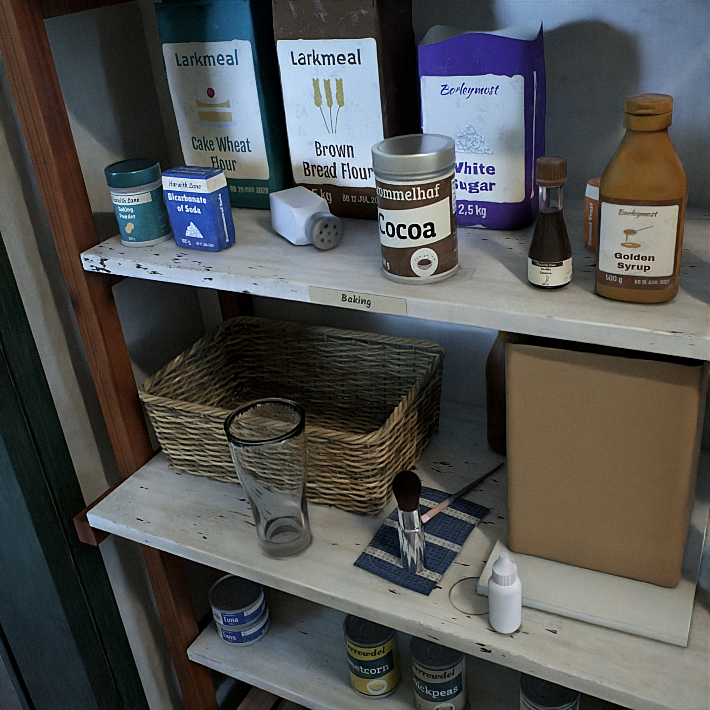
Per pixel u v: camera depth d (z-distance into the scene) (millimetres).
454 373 1225
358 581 925
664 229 706
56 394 1171
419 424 1071
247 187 1077
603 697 785
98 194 1181
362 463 969
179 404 1050
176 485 1116
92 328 1060
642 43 901
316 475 1017
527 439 843
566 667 797
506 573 806
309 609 1373
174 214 970
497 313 765
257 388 1298
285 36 949
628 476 812
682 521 811
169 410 1071
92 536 1108
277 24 950
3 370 1079
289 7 936
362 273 867
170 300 1350
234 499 1077
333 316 1286
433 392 1099
